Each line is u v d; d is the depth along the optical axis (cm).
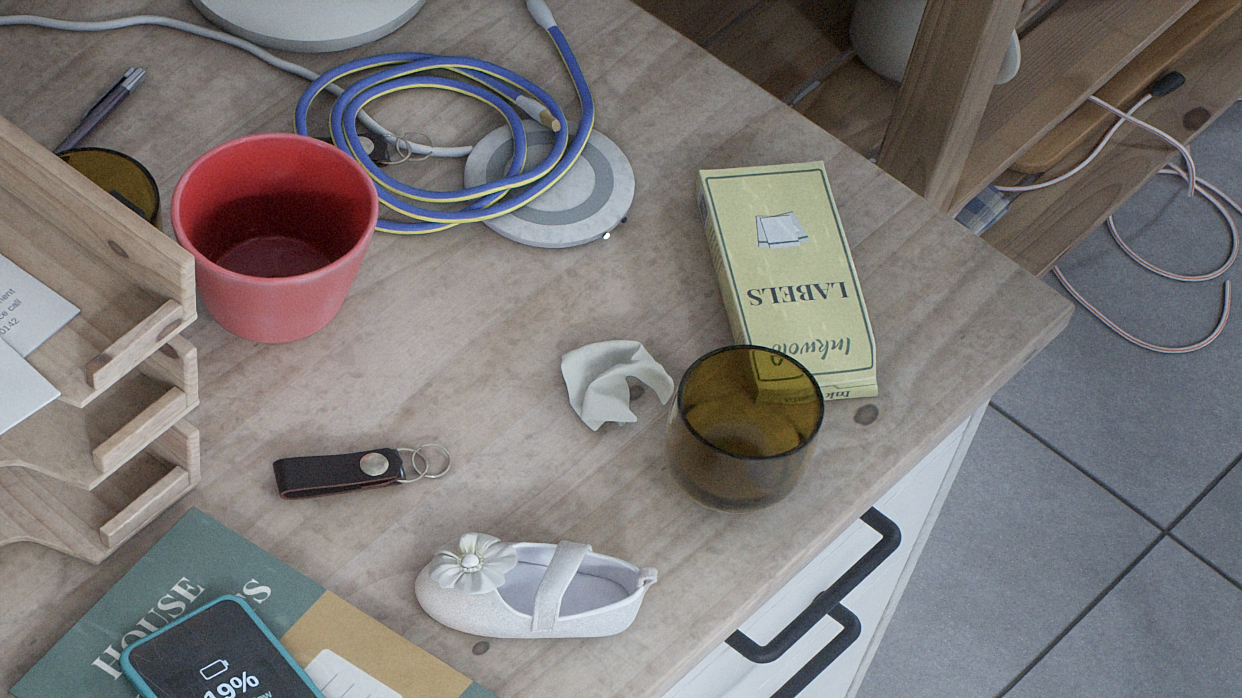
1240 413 259.4
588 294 176.7
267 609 165.7
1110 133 255.9
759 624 185.8
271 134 169.7
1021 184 255.4
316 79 181.5
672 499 170.9
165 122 181.6
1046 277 265.1
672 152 181.3
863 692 247.1
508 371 174.3
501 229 177.6
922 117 197.0
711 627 167.4
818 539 170.0
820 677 216.0
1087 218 252.5
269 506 170.3
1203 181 269.7
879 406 173.7
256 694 162.3
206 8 183.8
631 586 167.4
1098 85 218.2
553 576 163.7
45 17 185.1
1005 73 209.0
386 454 170.5
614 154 179.8
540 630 165.0
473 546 165.7
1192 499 255.5
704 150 181.4
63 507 169.0
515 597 167.6
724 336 175.6
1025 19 219.9
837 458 172.2
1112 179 254.4
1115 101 256.2
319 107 182.3
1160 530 254.2
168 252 148.1
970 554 252.8
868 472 171.8
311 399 173.3
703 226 178.9
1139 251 266.6
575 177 179.1
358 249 166.6
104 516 168.7
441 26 185.1
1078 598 251.2
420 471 171.4
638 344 173.2
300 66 182.9
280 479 169.3
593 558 166.5
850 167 181.1
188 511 168.3
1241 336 262.9
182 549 167.2
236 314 170.9
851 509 170.9
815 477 171.6
